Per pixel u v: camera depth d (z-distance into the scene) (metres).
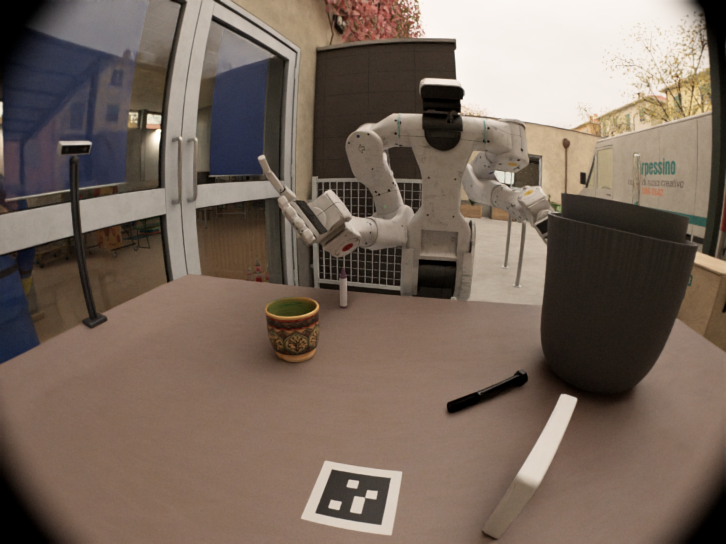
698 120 1.791
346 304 0.712
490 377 0.437
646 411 0.275
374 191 0.930
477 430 0.326
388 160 0.953
